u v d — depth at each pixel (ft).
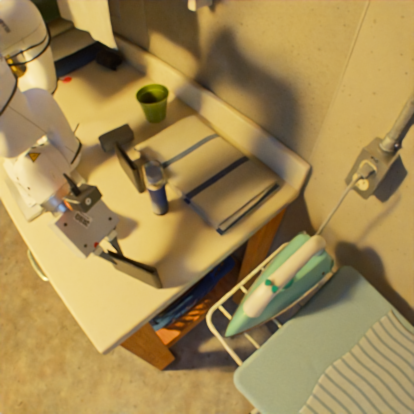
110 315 2.166
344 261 2.793
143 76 3.287
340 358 2.030
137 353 2.983
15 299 5.189
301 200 2.763
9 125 1.349
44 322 5.030
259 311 1.960
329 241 2.799
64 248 2.385
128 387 4.619
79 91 3.201
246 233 2.449
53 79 1.861
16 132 1.394
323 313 2.176
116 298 2.220
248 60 2.153
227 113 2.663
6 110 1.297
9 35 1.303
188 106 3.055
